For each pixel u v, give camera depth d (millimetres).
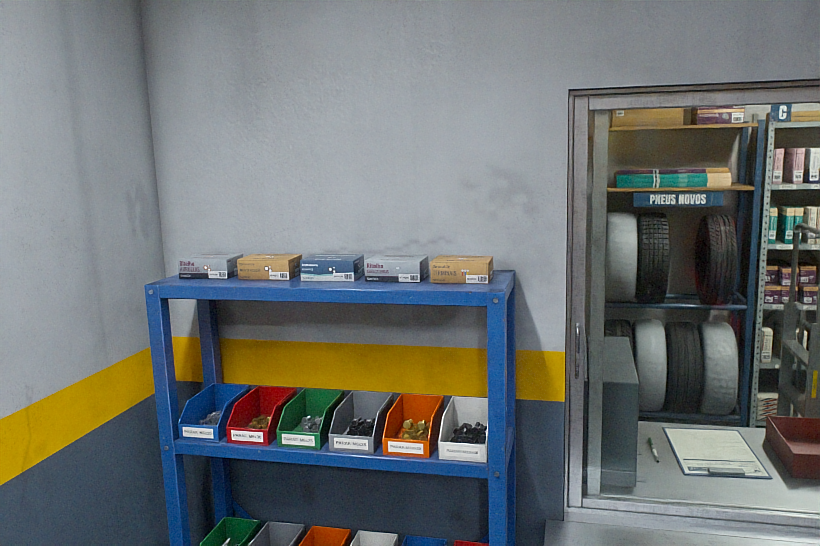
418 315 1673
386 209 1642
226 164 1711
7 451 1312
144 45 1700
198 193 1742
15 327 1326
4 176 1295
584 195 1585
